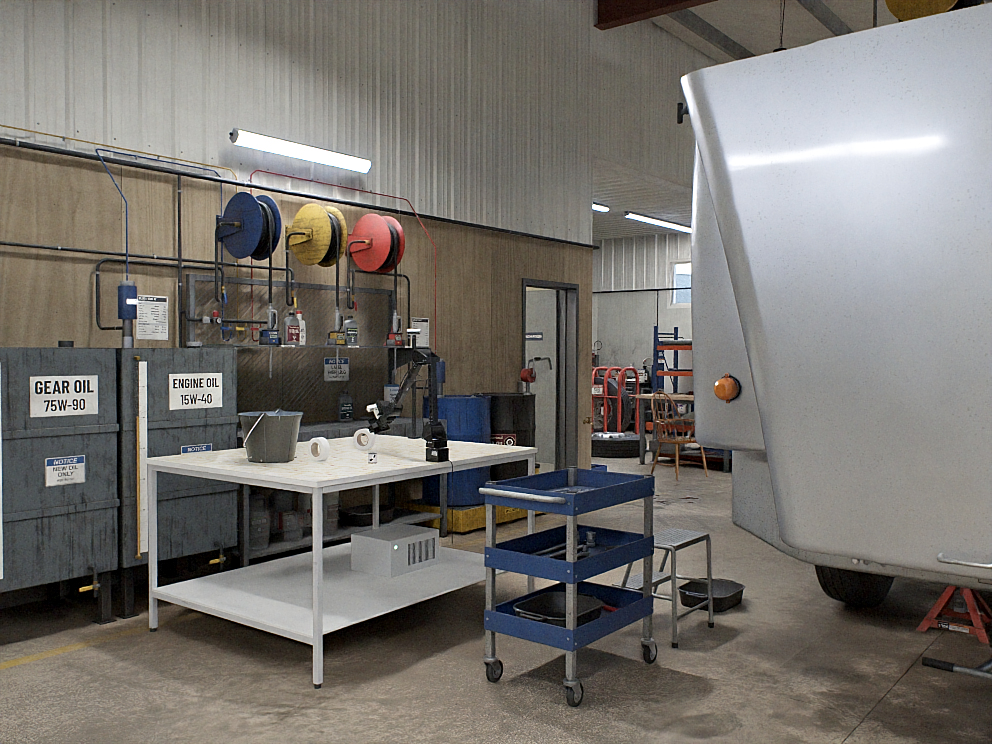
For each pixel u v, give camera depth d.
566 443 9.522
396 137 7.290
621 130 10.127
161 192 5.626
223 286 5.837
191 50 5.794
